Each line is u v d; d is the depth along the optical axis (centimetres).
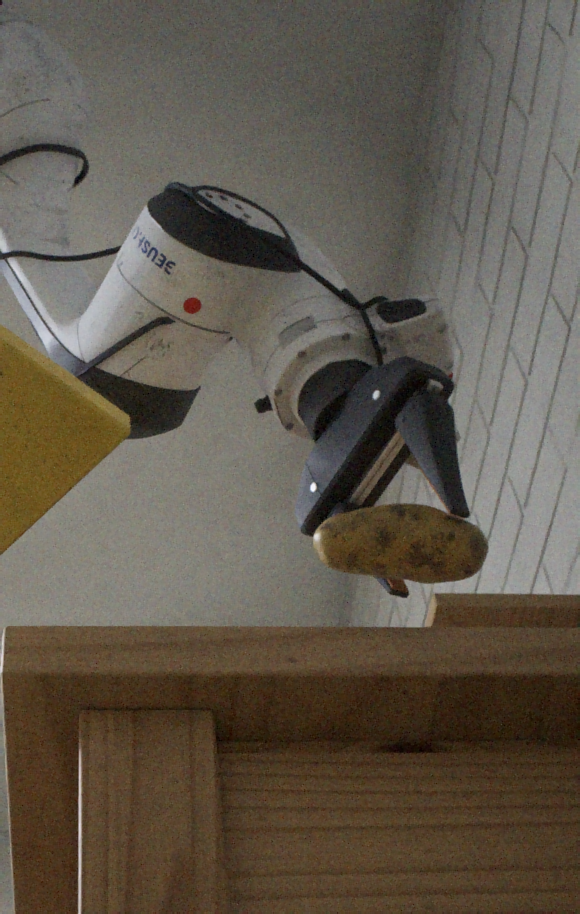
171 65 226.7
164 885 63.4
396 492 257.2
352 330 86.6
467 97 199.0
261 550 304.7
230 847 67.9
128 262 90.1
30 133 98.3
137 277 89.5
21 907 84.3
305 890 65.9
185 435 283.3
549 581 171.8
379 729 72.0
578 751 71.4
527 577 179.8
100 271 256.7
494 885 65.6
